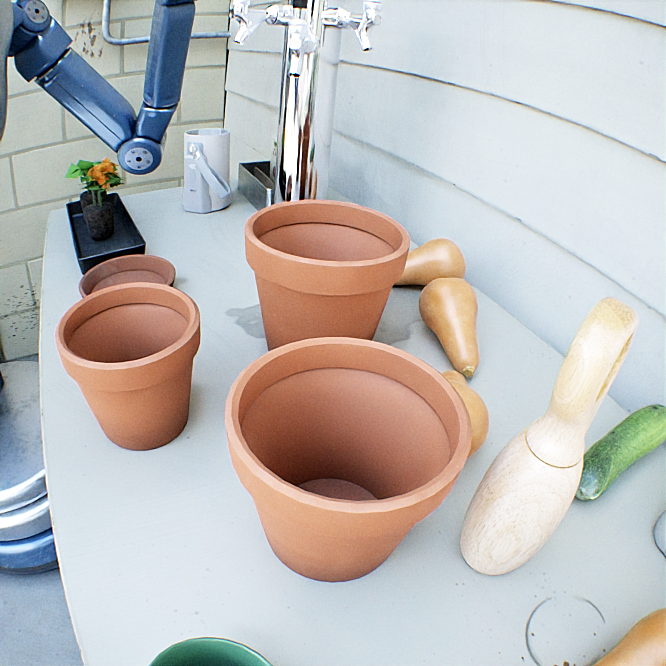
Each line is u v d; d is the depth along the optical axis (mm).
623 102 385
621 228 442
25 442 976
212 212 798
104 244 670
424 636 264
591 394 198
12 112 1153
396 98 736
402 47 677
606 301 201
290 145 614
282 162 635
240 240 710
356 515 210
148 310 395
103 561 286
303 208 487
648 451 377
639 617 257
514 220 592
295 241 497
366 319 433
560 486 239
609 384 225
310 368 319
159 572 287
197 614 266
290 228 491
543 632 260
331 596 288
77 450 364
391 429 325
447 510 351
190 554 303
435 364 501
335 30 526
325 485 356
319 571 280
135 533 310
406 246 414
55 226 734
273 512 230
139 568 287
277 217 475
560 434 233
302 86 562
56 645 818
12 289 1485
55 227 731
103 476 347
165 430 369
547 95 474
